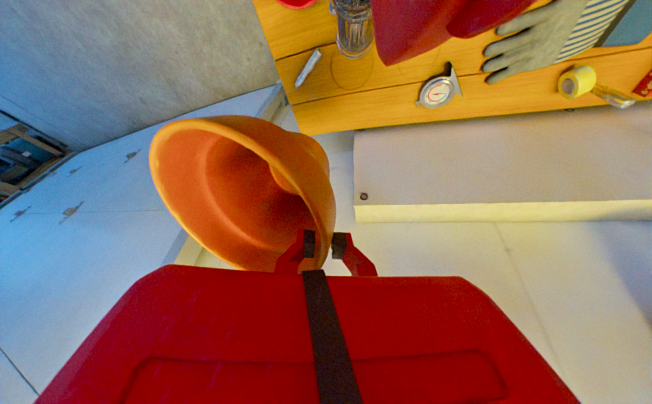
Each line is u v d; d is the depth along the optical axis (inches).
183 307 2.32
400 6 2.28
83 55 38.50
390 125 17.23
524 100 12.15
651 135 9.58
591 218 10.07
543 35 8.60
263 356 2.02
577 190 9.03
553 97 11.58
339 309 2.69
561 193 9.19
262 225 7.21
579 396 6.73
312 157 3.60
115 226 22.68
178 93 46.33
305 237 4.54
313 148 5.37
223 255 5.89
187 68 40.08
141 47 36.36
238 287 2.74
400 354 2.23
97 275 17.52
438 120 14.95
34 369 12.50
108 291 15.63
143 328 2.01
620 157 9.36
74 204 33.65
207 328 2.16
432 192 11.63
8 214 47.95
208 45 35.41
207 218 5.75
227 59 37.77
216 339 2.08
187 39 34.58
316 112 16.08
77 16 31.71
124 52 37.46
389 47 2.98
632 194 8.09
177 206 4.72
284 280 3.01
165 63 39.27
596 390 6.67
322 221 3.21
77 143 71.54
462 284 3.39
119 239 20.45
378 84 13.09
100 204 29.10
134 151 43.85
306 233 4.69
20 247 28.87
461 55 10.53
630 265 8.66
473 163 12.09
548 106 12.18
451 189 11.36
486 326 2.66
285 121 31.24
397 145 15.22
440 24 2.06
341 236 4.79
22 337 15.02
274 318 2.43
